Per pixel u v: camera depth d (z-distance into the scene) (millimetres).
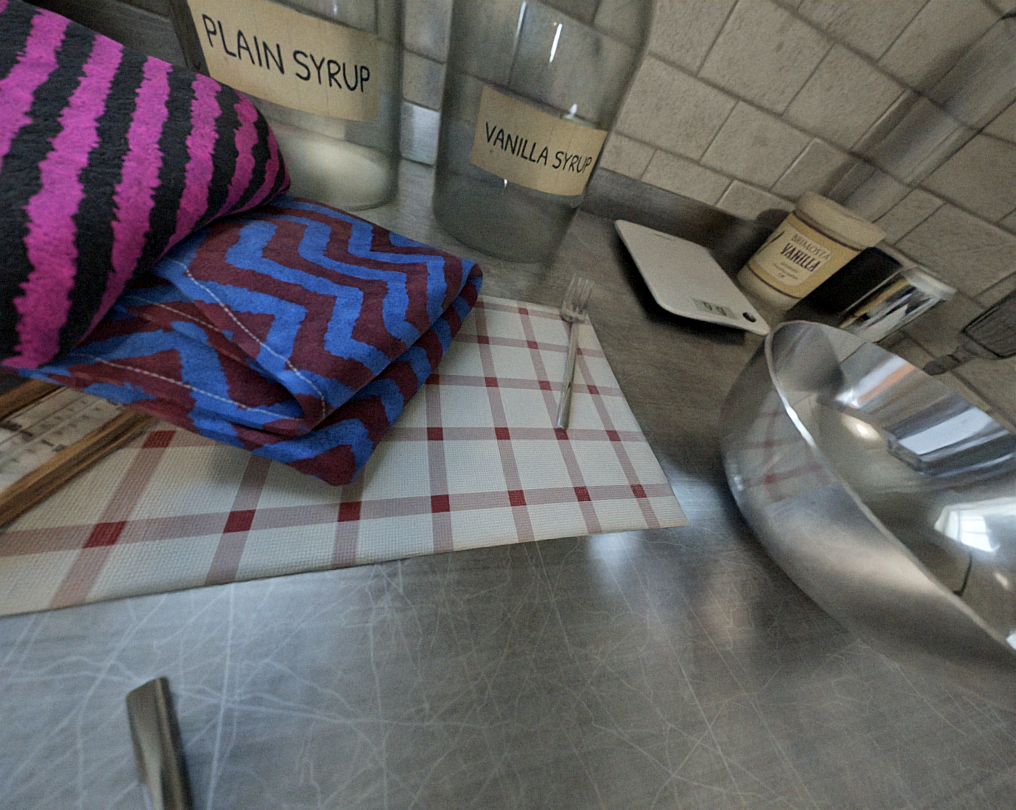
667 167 490
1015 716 202
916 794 160
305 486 160
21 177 119
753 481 180
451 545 164
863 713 176
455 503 177
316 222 227
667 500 221
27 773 95
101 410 148
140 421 151
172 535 135
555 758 130
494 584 160
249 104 206
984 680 124
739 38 386
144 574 125
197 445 157
